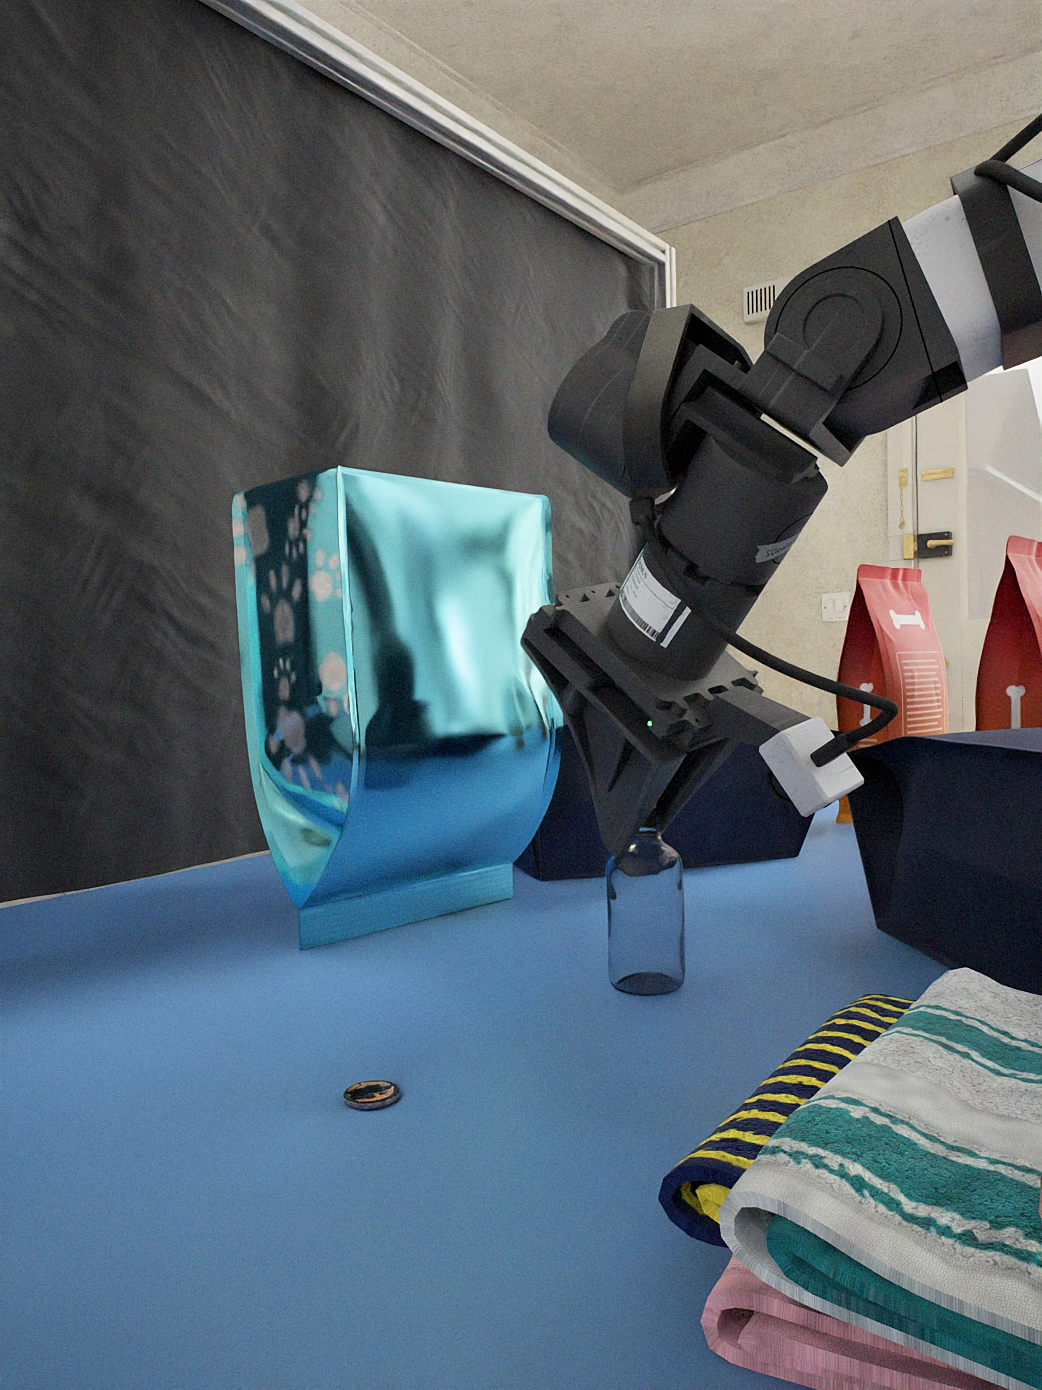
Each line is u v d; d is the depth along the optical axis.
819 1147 0.240
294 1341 0.256
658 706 0.460
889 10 2.468
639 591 0.466
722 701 0.466
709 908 0.695
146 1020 0.499
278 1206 0.321
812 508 0.432
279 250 0.987
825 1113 0.254
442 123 1.107
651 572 0.459
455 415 1.195
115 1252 0.298
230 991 0.541
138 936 0.661
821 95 2.832
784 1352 0.234
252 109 0.955
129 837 0.844
